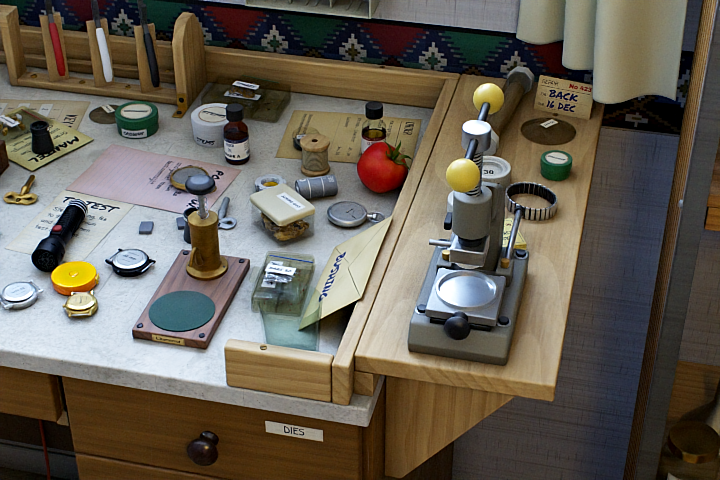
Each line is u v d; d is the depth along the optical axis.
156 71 1.733
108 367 1.319
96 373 1.327
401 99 1.778
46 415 1.394
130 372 1.314
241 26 1.808
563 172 1.514
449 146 1.589
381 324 1.294
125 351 1.339
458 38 1.738
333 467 1.330
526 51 1.725
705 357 1.939
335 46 1.790
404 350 1.260
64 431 2.354
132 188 1.603
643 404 1.582
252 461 1.354
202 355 1.334
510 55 1.734
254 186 1.608
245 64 1.806
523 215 1.453
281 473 1.354
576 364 2.005
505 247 1.354
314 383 1.261
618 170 1.794
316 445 1.318
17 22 1.797
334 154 1.672
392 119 1.750
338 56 1.798
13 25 1.787
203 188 1.364
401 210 1.468
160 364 1.321
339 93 1.796
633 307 1.918
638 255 1.865
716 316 1.892
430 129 1.624
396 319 1.301
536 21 1.667
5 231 1.523
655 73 1.552
